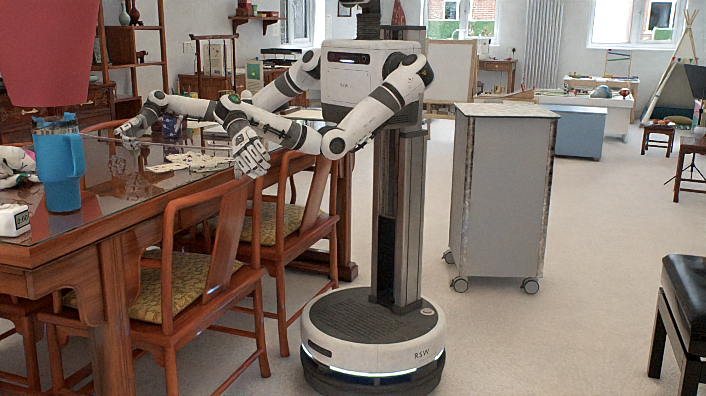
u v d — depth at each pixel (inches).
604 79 332.81
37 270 54.39
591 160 242.22
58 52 79.31
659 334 92.07
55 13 77.25
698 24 328.96
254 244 87.29
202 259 87.30
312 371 86.17
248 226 101.64
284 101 88.24
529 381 92.77
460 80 255.84
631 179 213.50
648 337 106.20
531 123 113.76
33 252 51.81
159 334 69.99
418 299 92.40
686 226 164.65
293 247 97.77
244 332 92.40
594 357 99.65
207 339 103.78
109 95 151.21
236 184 73.86
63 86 81.41
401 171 85.31
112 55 165.27
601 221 167.95
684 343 73.69
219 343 102.55
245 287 84.38
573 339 105.23
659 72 340.64
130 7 174.93
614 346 103.11
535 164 115.71
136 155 86.61
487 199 117.64
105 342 63.75
